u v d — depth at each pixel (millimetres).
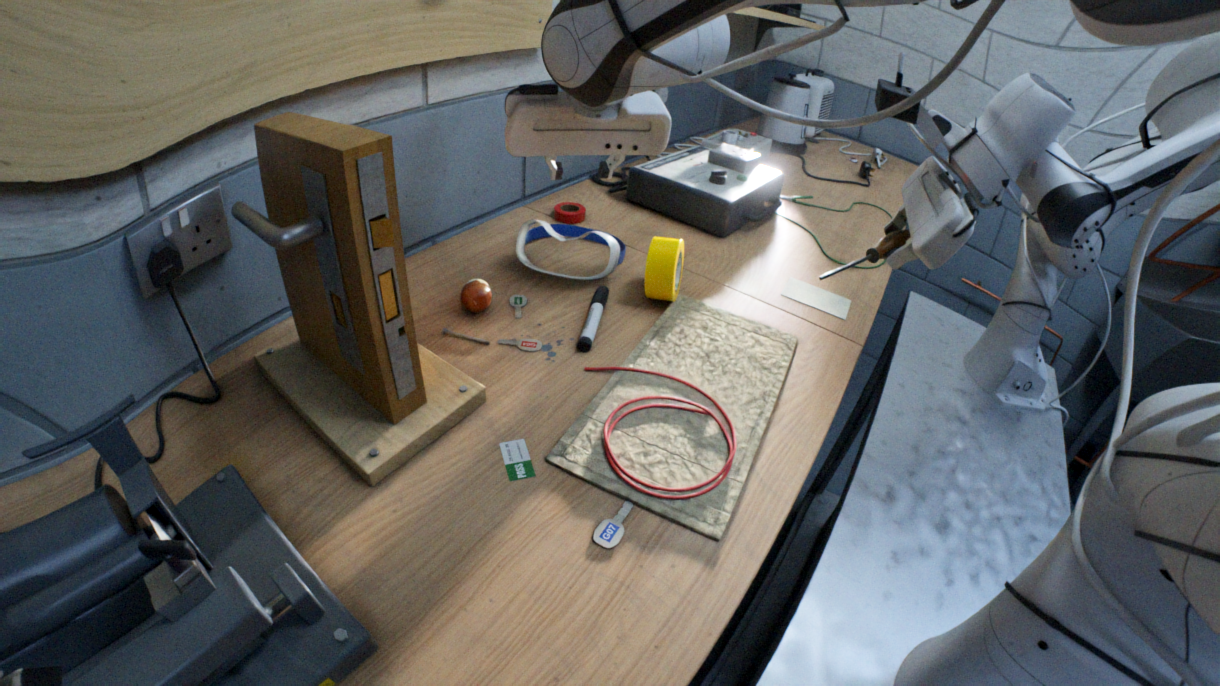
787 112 1422
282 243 370
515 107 555
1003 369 746
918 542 539
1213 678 205
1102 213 376
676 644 371
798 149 1477
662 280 702
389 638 349
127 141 342
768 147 1365
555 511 466
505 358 630
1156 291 1228
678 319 719
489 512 458
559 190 1094
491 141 867
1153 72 1056
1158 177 358
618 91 394
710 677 993
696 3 291
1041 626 241
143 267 421
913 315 960
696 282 811
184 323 491
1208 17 138
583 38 359
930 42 1424
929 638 424
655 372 621
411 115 707
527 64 848
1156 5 125
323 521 425
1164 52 1038
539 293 749
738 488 497
